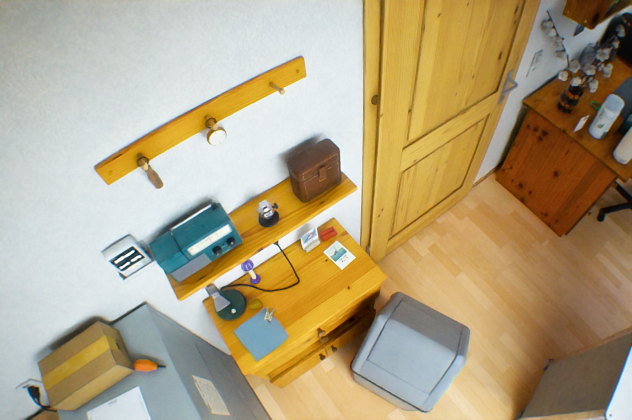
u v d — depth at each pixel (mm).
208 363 1368
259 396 1838
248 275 1382
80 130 623
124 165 724
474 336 1894
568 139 1734
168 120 738
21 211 643
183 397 933
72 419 900
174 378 966
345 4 784
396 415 1715
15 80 480
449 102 1350
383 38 897
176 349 1105
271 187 1119
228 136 874
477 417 1650
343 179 1102
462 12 999
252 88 791
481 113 1602
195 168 881
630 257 1998
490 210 2331
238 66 748
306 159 969
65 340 1007
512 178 2296
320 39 821
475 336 1893
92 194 738
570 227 2031
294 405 1797
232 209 1081
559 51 1460
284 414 1774
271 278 1366
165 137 742
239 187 1031
